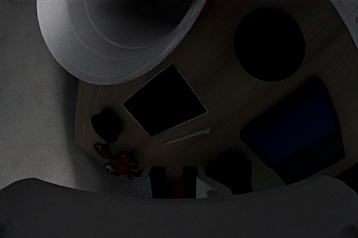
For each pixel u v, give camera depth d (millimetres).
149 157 275
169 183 317
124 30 76
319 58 92
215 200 57
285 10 82
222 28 114
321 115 111
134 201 57
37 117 327
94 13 61
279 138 146
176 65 151
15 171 219
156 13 107
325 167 149
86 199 53
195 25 119
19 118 280
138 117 215
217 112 170
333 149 134
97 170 388
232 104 158
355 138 111
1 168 187
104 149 284
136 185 82
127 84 186
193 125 194
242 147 190
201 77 150
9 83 276
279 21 77
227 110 164
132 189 79
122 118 231
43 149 307
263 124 142
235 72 135
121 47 66
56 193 52
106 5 66
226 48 124
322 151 143
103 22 66
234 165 177
